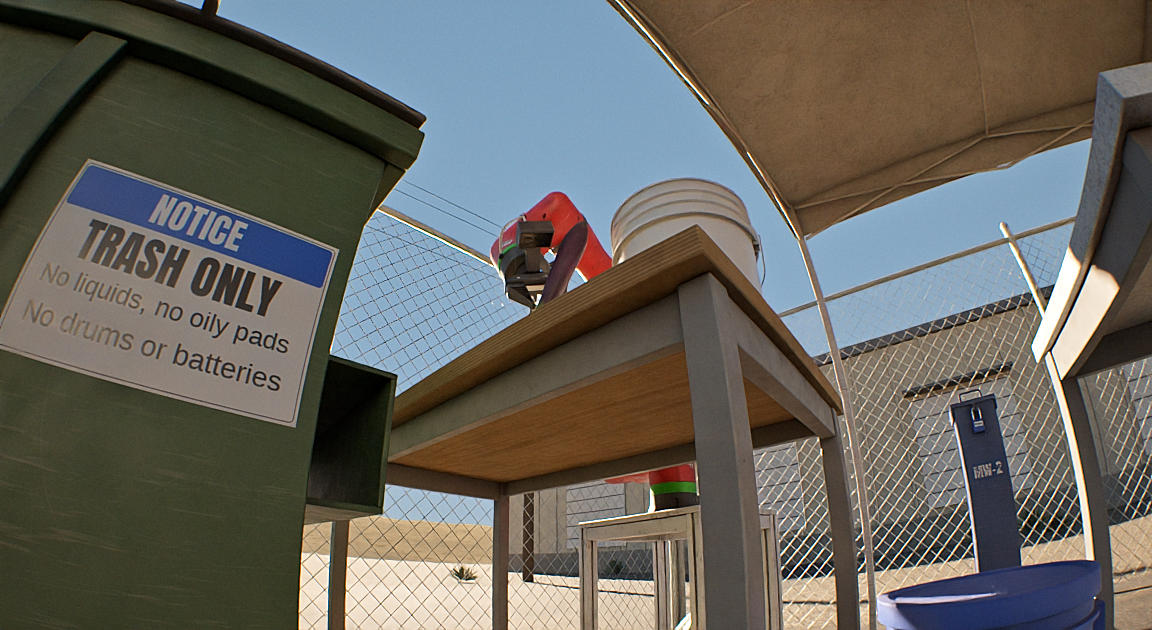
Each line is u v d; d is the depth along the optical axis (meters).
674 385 0.685
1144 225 0.151
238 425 0.308
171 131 0.268
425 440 0.762
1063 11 0.548
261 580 0.294
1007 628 0.277
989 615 0.289
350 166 0.432
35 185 0.161
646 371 0.635
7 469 0.148
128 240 0.243
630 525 1.131
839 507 0.730
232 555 0.282
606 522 1.211
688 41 1.286
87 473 0.204
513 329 0.566
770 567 1.080
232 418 0.305
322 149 0.405
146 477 0.242
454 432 0.710
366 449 0.508
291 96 0.351
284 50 0.332
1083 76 0.742
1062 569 0.325
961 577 0.503
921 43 1.085
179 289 0.280
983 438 1.075
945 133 1.427
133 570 0.217
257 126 0.344
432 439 0.749
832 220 1.937
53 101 0.146
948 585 0.478
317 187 0.397
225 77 0.297
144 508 0.236
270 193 0.355
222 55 0.282
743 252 0.722
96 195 0.214
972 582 0.447
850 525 0.708
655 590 1.410
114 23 0.170
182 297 0.282
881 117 1.498
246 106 0.333
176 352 0.275
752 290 0.474
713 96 1.529
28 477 0.163
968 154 1.401
